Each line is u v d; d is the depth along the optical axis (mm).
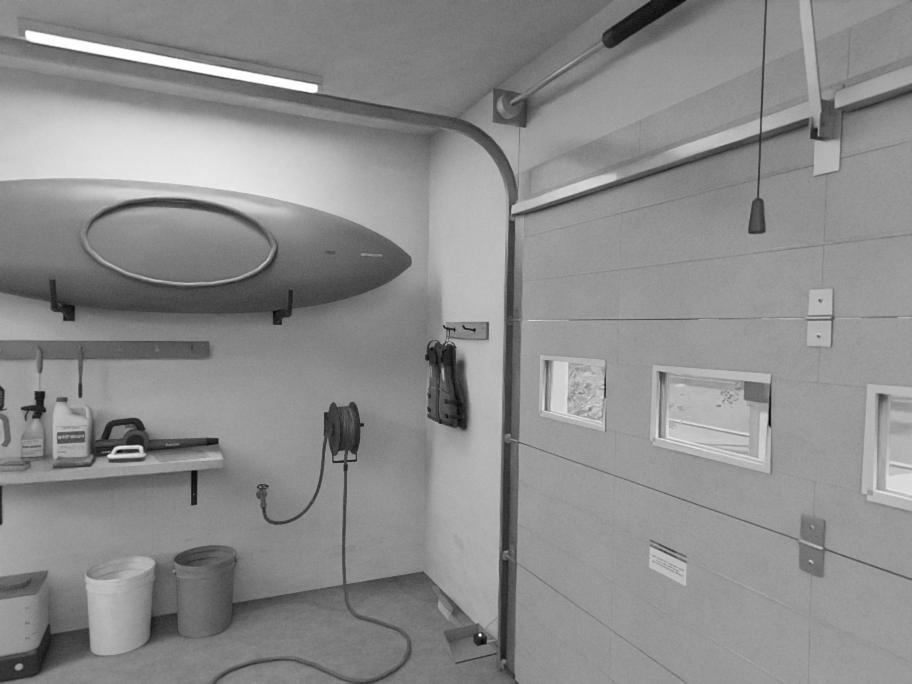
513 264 2712
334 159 3521
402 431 3764
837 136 1366
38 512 2988
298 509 3515
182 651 2882
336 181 3531
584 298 2210
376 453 3699
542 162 2608
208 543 3318
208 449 3172
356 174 3578
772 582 1517
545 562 2445
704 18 1813
